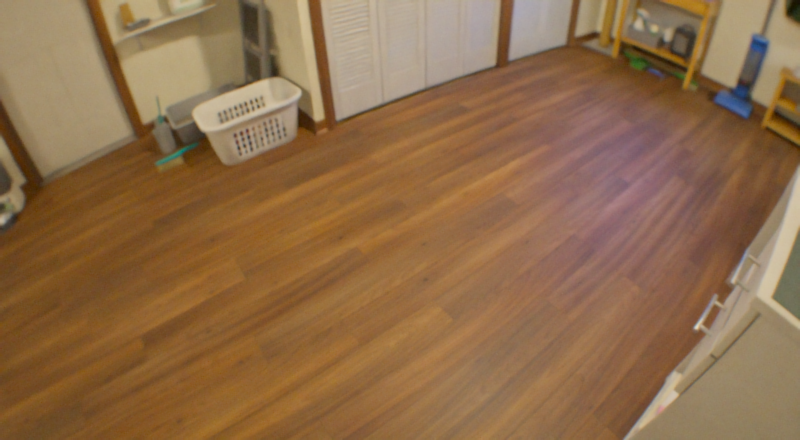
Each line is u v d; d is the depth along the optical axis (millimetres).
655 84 2795
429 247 1608
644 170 1955
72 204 1907
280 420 1102
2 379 1099
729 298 817
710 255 1500
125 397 1121
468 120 2336
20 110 1817
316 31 1903
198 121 1926
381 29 2180
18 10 1532
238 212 1799
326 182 1938
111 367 1200
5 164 1836
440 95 2586
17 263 1569
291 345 1295
